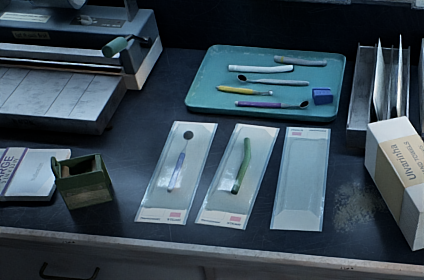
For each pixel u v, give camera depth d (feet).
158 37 4.508
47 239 3.335
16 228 3.375
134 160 3.784
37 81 4.084
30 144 3.872
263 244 3.326
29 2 4.393
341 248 3.316
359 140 3.850
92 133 3.893
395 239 3.368
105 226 3.397
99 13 4.301
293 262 3.254
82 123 3.834
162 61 4.560
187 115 4.109
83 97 3.969
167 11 4.447
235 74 4.436
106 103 3.940
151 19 4.335
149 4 4.419
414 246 3.274
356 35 4.433
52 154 3.743
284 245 3.323
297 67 4.514
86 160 3.447
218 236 3.360
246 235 3.369
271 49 4.583
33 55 4.117
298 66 4.523
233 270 3.479
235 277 3.533
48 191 3.517
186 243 3.321
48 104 3.910
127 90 4.296
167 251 3.297
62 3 4.070
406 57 4.490
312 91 4.185
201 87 4.315
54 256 3.568
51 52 4.085
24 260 3.637
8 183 3.552
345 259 3.263
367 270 3.232
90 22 4.191
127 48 3.995
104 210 3.482
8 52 4.120
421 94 4.143
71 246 3.351
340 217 3.475
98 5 4.471
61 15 4.273
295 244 3.330
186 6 4.399
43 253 3.555
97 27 4.168
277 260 3.259
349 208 3.528
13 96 3.963
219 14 4.420
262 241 3.341
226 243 3.326
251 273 3.483
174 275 3.587
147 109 4.147
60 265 3.637
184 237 3.351
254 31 4.499
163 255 3.322
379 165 3.481
